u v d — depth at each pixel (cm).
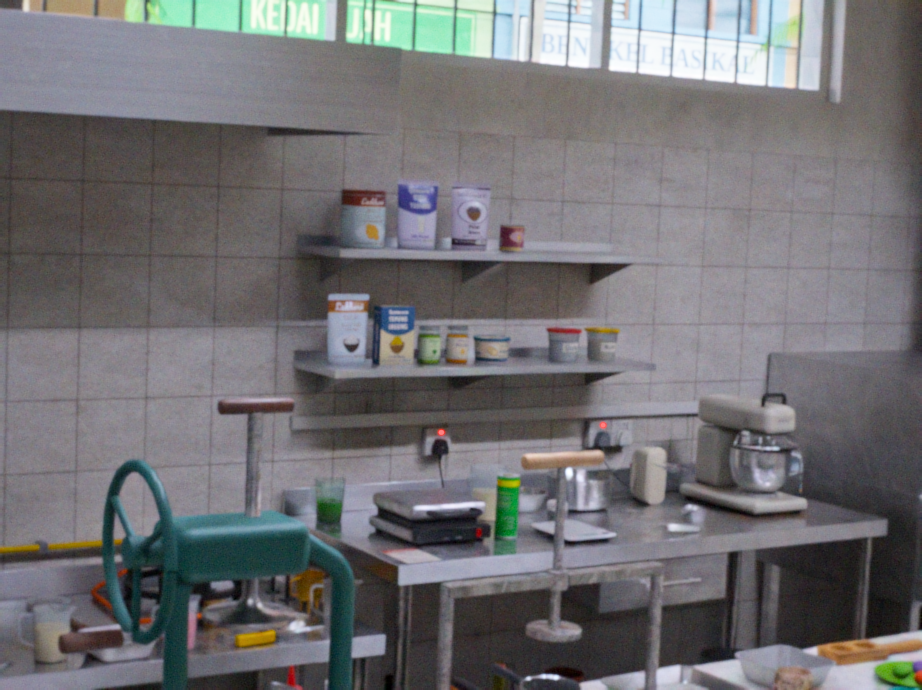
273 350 481.9
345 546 453.3
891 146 606.9
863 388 545.1
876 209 605.9
